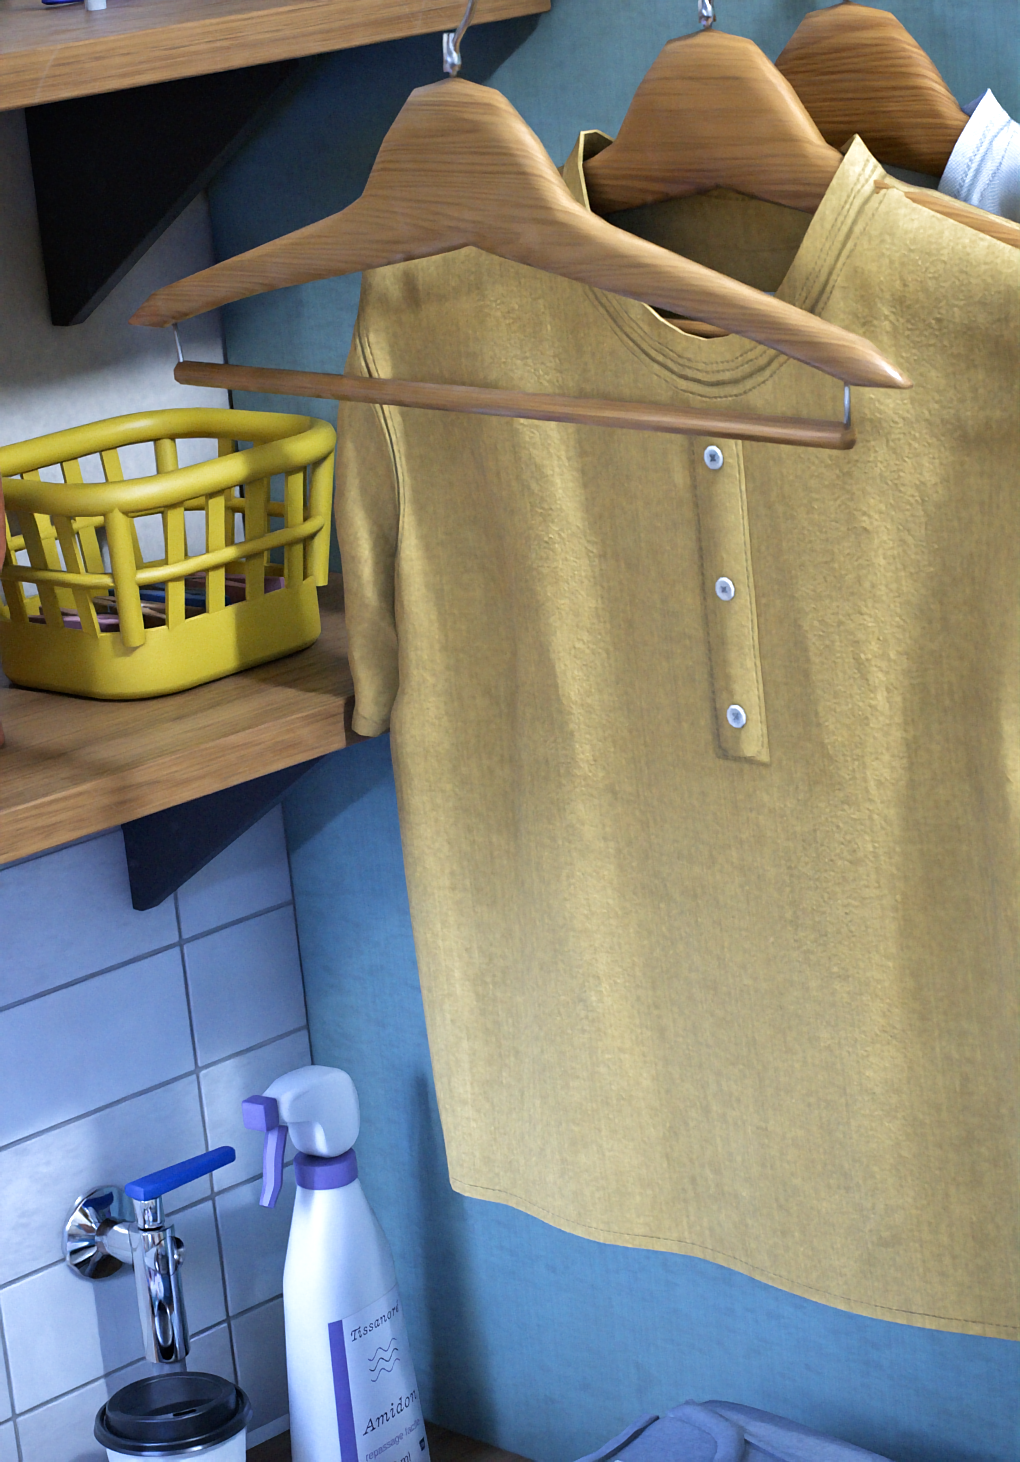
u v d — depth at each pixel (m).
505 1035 1.783
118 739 1.762
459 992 1.790
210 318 2.072
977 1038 1.581
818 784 1.585
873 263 1.495
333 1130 2.027
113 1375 2.107
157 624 1.849
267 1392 2.187
